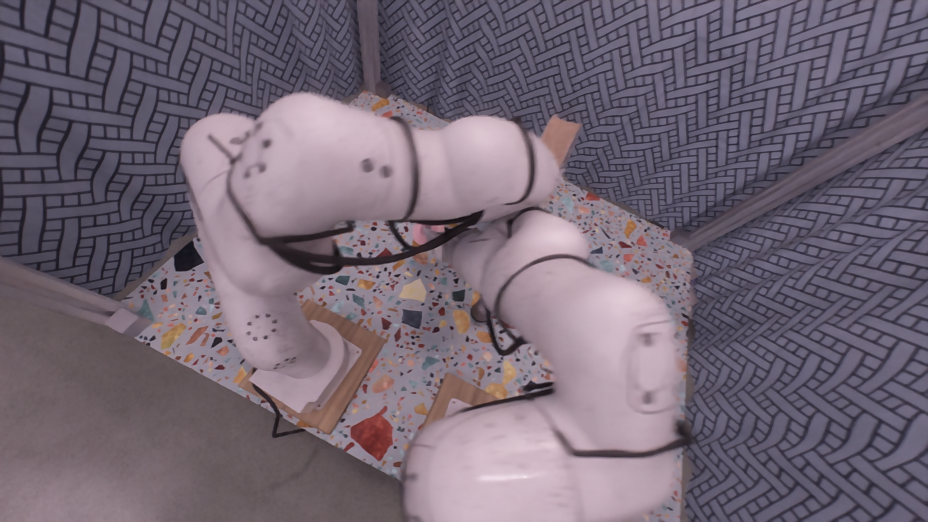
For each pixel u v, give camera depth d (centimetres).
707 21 58.1
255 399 56.1
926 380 41.9
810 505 46.7
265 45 63.6
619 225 95.5
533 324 21.1
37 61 37.2
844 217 61.9
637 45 65.7
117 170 49.5
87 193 48.2
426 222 31.5
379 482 117.0
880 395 44.8
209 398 118.3
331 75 84.4
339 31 80.6
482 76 86.5
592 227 92.8
